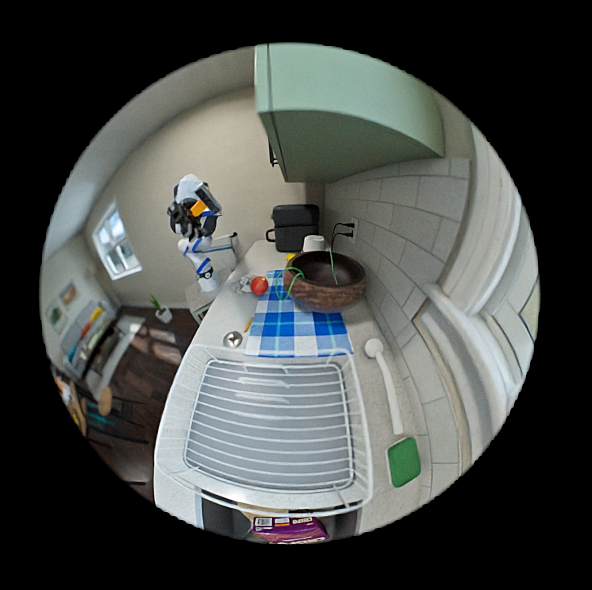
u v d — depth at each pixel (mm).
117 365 777
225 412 202
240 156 660
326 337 354
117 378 637
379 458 97
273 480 91
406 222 212
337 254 490
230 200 902
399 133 62
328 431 171
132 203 670
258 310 452
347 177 449
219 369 286
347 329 372
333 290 316
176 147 464
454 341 107
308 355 314
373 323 377
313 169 383
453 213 89
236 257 1269
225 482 69
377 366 268
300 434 172
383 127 65
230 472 94
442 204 104
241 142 578
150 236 1001
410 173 144
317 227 753
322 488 70
